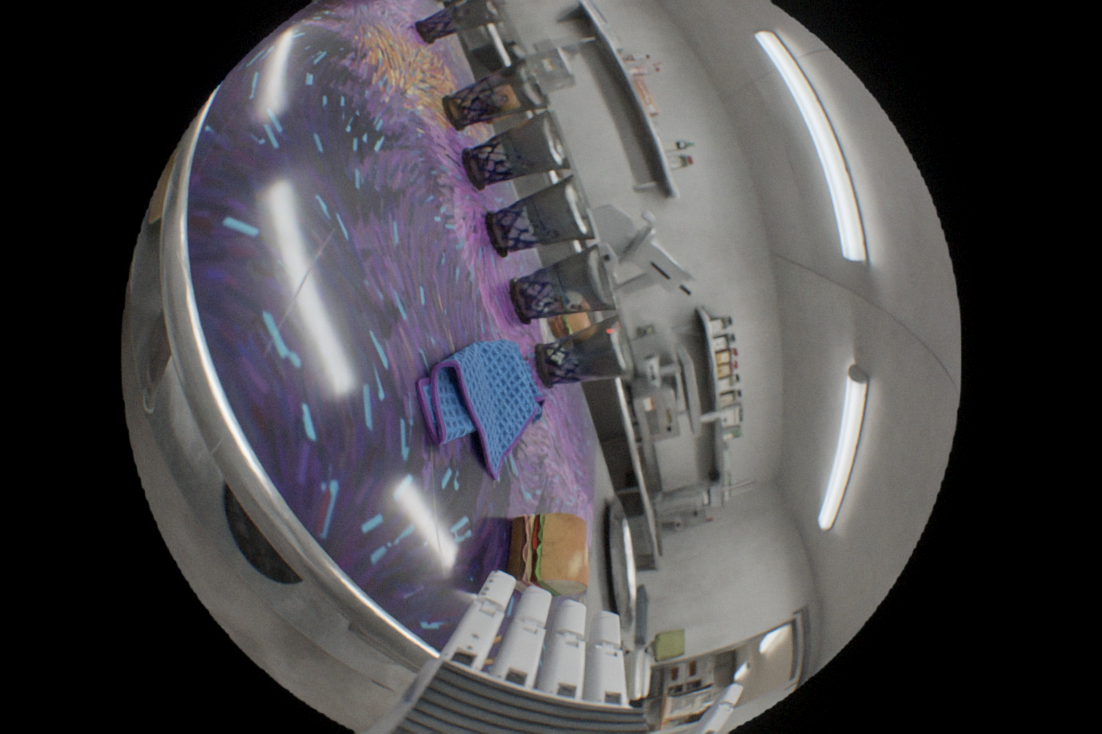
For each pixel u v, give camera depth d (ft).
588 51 6.408
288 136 0.473
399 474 0.682
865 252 3.336
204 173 0.257
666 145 6.806
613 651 0.404
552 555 0.949
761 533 8.585
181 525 1.108
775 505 9.256
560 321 2.256
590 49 6.371
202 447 1.423
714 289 8.368
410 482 0.708
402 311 0.843
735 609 6.582
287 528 0.387
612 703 0.260
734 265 8.050
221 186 0.315
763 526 8.785
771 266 7.858
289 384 0.470
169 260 0.232
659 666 6.007
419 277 0.953
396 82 0.945
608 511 2.721
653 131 6.330
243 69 0.192
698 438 9.985
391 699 2.289
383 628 0.473
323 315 0.579
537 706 0.208
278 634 1.587
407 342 0.836
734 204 7.468
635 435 8.034
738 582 7.408
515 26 6.215
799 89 2.675
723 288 8.318
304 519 0.414
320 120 0.571
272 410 0.422
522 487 1.272
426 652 0.525
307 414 0.494
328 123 0.603
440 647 0.556
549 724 0.175
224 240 0.346
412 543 0.641
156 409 0.972
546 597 0.513
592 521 2.187
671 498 8.392
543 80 5.891
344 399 0.591
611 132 7.301
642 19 5.613
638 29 5.827
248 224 0.400
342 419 0.573
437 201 1.153
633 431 7.654
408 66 1.046
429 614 0.586
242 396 0.368
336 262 0.634
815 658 2.594
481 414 1.015
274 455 0.401
